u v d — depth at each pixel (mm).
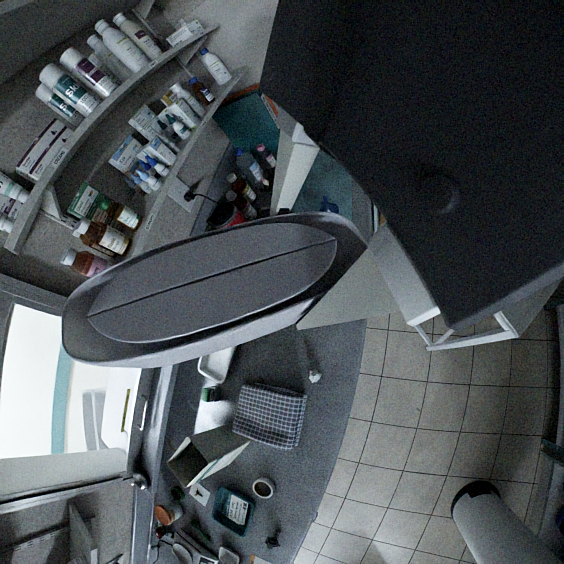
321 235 115
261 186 826
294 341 551
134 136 518
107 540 339
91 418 1094
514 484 385
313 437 434
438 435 775
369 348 1190
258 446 485
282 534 338
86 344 101
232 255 106
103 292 93
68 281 418
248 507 412
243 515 399
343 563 612
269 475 437
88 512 330
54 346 1293
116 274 108
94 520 328
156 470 505
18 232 201
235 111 689
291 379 518
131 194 554
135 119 452
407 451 831
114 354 131
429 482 669
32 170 212
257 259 106
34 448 925
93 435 1032
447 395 841
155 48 329
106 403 731
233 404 567
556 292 571
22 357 1025
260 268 104
